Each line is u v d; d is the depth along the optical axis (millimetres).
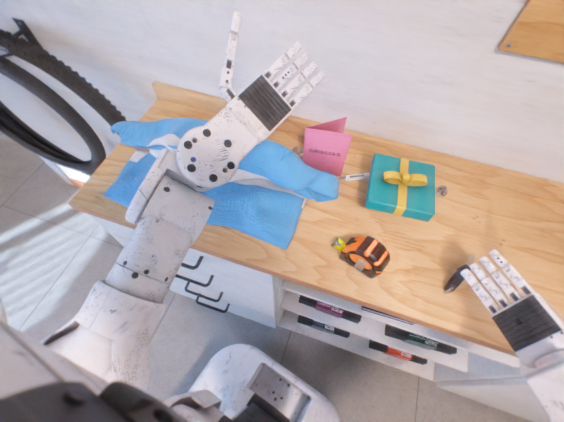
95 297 353
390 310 608
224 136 403
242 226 686
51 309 1453
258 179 753
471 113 659
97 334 341
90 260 1587
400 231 702
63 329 367
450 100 650
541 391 379
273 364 1018
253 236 677
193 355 1365
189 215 396
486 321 600
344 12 575
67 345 343
